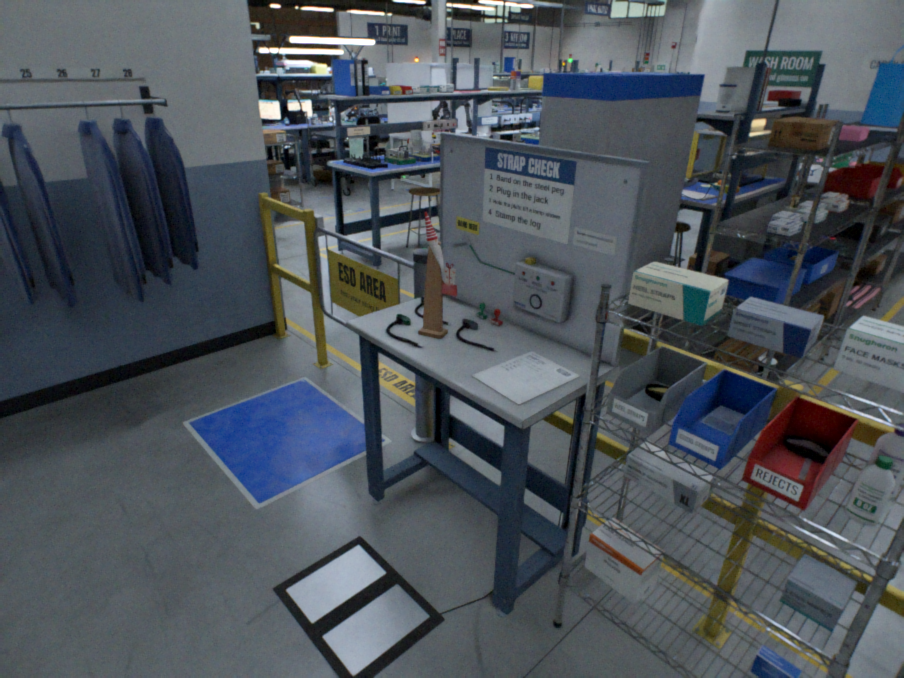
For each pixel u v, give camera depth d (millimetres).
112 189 2672
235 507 2544
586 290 1907
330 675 1861
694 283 1406
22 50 2691
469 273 2313
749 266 3236
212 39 3224
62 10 2741
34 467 2768
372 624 2024
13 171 2818
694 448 1436
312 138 8675
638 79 3247
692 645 1975
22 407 3186
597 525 2478
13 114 2746
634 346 1902
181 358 3719
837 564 1573
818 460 1422
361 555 2303
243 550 2324
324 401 3325
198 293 3657
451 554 2322
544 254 1996
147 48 3027
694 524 2492
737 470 2827
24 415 3161
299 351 3893
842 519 2533
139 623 2020
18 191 2857
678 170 3929
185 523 2453
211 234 3587
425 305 2073
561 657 1929
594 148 3312
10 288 2969
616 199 1727
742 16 8929
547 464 2847
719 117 3831
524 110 11641
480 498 2411
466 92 5911
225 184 3543
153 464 2801
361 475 2751
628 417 1560
